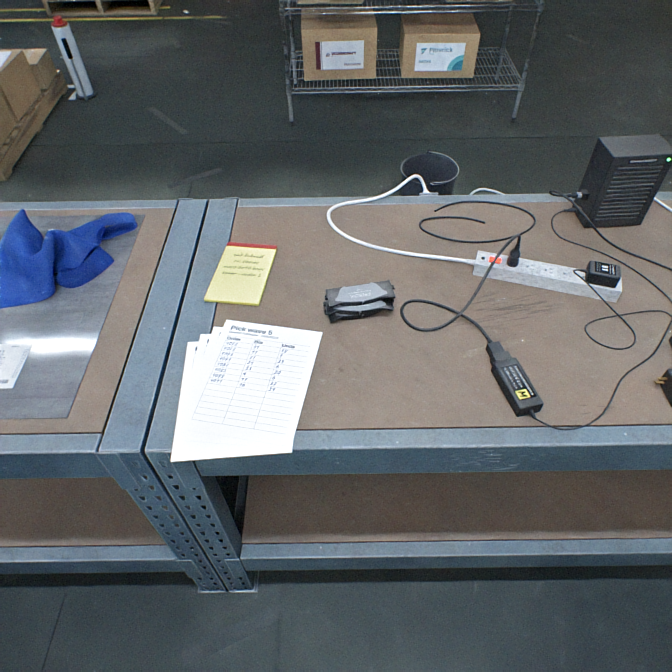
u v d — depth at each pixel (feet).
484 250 4.261
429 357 3.547
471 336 3.664
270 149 10.902
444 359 3.534
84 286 4.034
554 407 3.275
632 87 12.541
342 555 4.589
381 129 11.385
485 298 3.905
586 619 5.118
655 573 5.386
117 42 14.752
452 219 4.533
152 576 5.428
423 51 10.740
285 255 4.251
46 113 11.793
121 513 4.857
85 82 12.277
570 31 14.863
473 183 10.002
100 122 11.745
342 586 5.342
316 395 3.357
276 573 5.432
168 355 3.660
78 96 12.490
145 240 4.399
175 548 4.367
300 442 3.141
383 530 4.724
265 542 4.668
